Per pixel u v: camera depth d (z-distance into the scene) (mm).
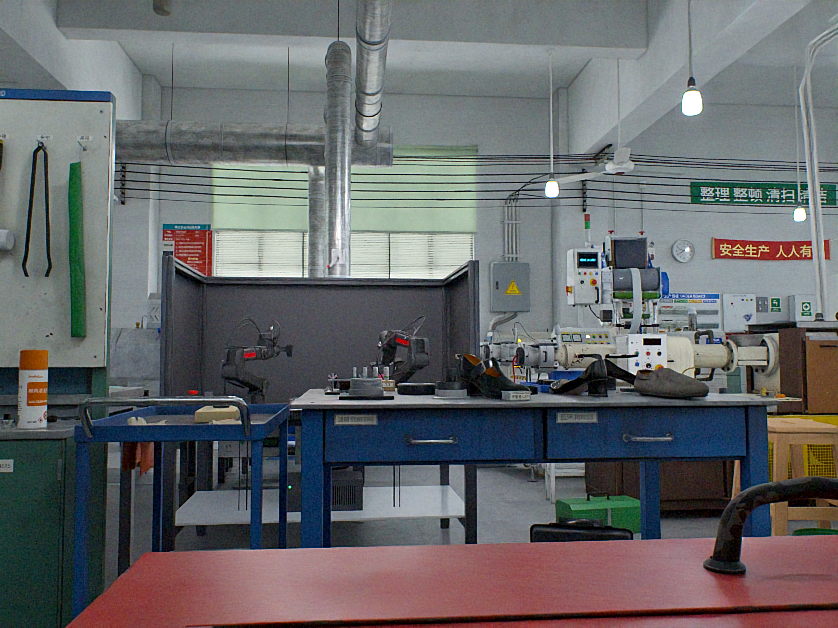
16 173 2057
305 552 405
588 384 1944
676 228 9310
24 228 2050
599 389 1918
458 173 9066
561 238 8774
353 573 366
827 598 320
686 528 3979
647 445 1768
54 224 2058
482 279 9043
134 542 3703
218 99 8885
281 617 298
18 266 2042
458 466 6188
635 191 9291
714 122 9444
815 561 386
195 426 1702
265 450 4050
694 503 4141
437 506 3448
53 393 2105
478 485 5292
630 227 9256
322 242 7592
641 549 410
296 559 392
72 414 2120
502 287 8876
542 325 9076
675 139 9382
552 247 9123
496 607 310
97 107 2089
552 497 4642
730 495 4163
